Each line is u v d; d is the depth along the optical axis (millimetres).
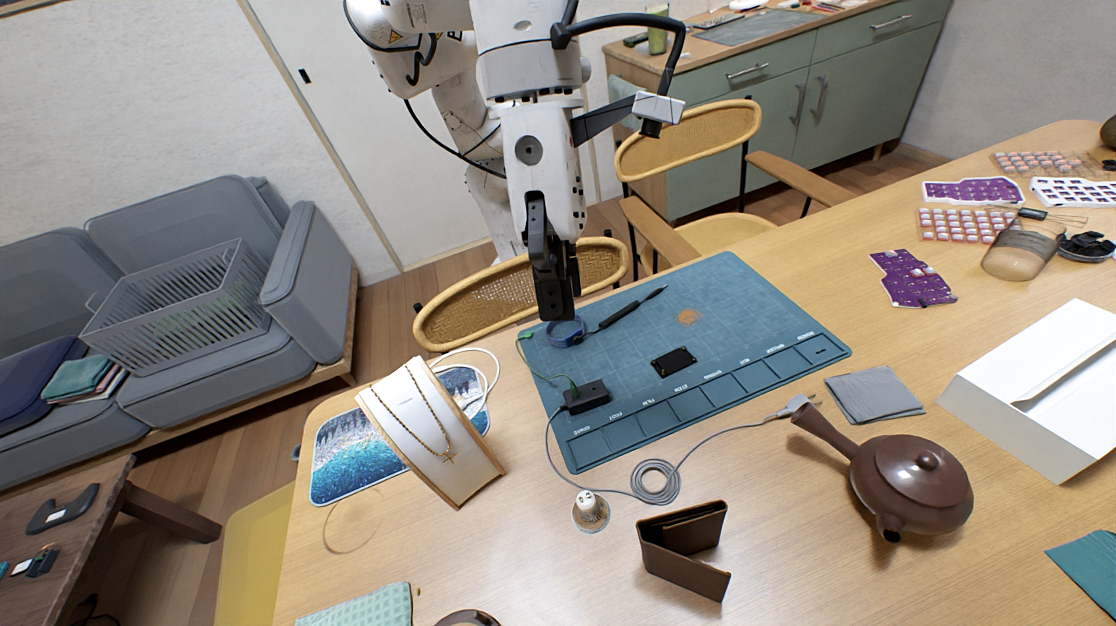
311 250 1661
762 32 1555
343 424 693
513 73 282
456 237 2344
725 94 1623
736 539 465
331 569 531
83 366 1445
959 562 413
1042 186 752
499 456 597
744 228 1321
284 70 1620
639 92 292
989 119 1766
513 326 1834
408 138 1948
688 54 1553
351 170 1958
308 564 541
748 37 1547
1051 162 791
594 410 616
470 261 2268
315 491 613
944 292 636
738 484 505
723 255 802
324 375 1620
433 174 2087
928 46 1774
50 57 1402
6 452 1376
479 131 774
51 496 1112
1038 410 458
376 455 637
